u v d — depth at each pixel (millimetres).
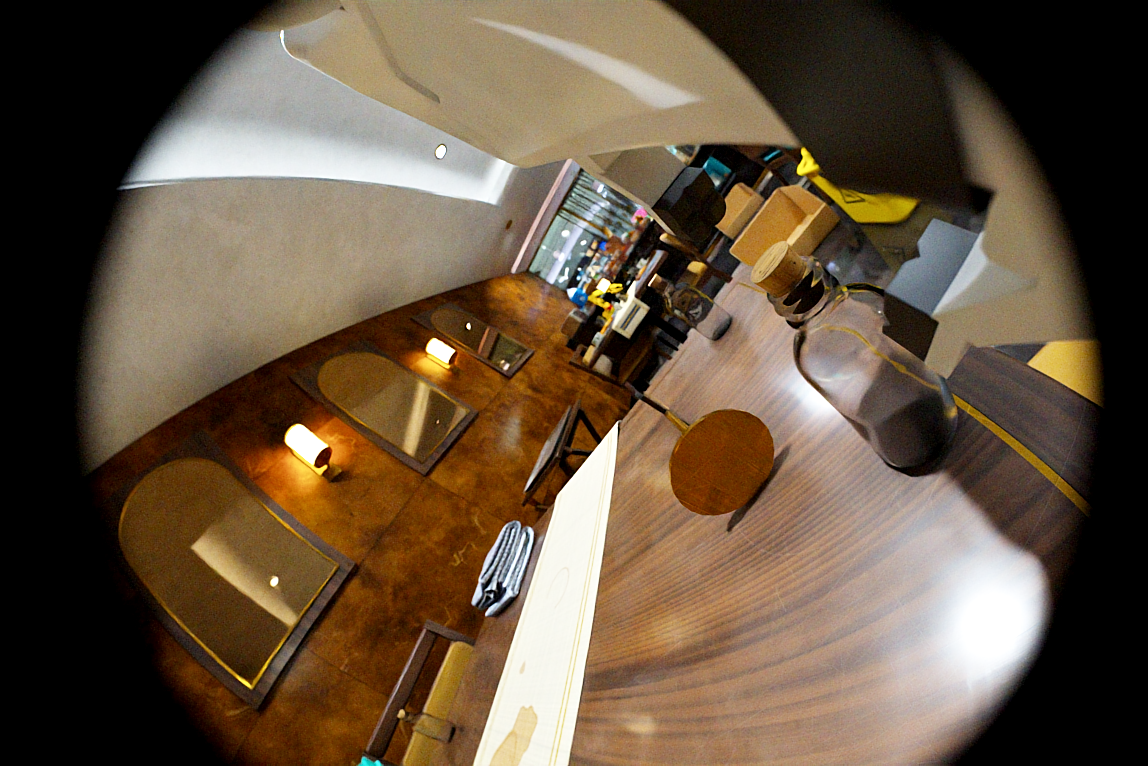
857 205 940
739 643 107
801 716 62
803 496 125
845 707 52
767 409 186
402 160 1487
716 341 323
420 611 892
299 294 1184
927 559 58
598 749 121
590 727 140
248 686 365
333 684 544
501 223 3054
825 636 76
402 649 755
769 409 184
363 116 1001
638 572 219
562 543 432
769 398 190
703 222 79
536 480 1340
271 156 715
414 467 1315
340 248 1293
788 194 1544
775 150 1430
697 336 389
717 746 76
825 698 60
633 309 1754
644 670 144
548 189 3578
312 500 928
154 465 504
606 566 271
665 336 3630
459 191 2308
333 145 975
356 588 816
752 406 204
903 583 62
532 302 3876
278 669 462
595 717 144
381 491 1151
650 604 182
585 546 345
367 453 1234
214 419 806
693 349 379
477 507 1377
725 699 91
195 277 579
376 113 1055
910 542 67
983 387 59
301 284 1163
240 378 1004
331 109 815
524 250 4251
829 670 66
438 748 329
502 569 520
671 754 88
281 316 1131
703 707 97
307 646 578
